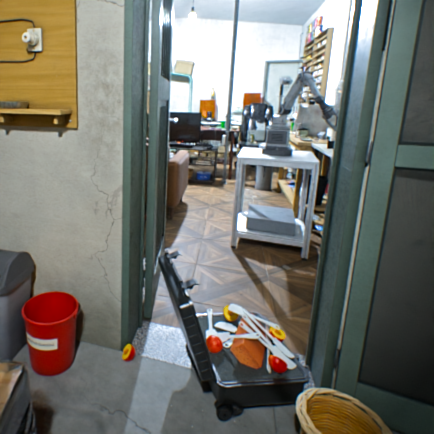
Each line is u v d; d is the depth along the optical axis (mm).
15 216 1622
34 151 1522
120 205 1438
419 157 1034
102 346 1603
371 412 1045
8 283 1401
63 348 1414
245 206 3763
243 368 1295
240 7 5912
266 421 1237
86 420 1233
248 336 1316
